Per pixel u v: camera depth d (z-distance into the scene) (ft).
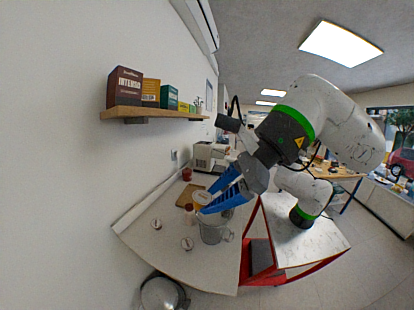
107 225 0.636
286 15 1.278
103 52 0.488
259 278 0.612
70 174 0.382
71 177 0.388
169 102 1.318
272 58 4.054
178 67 1.921
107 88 0.629
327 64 2.451
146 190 1.415
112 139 0.865
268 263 1.207
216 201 0.547
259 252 1.571
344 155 0.258
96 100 0.607
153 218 1.132
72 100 0.369
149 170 1.505
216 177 2.455
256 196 5.176
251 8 1.459
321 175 2.278
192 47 2.298
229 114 0.548
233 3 1.394
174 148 2.206
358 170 0.183
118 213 0.840
